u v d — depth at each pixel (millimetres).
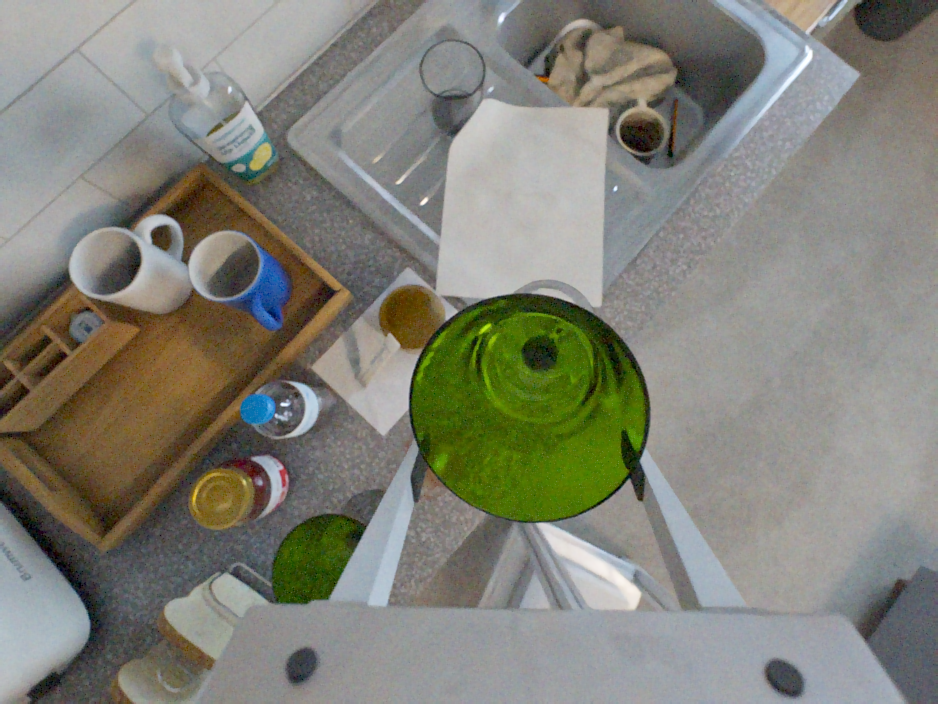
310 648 95
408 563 559
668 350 1519
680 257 625
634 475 185
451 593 1392
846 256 1581
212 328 588
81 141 495
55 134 471
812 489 1460
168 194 590
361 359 595
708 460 1467
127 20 450
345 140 645
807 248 1582
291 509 565
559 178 640
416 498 188
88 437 565
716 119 722
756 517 1443
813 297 1556
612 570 1270
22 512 559
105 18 435
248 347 586
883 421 1497
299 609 106
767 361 1520
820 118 661
